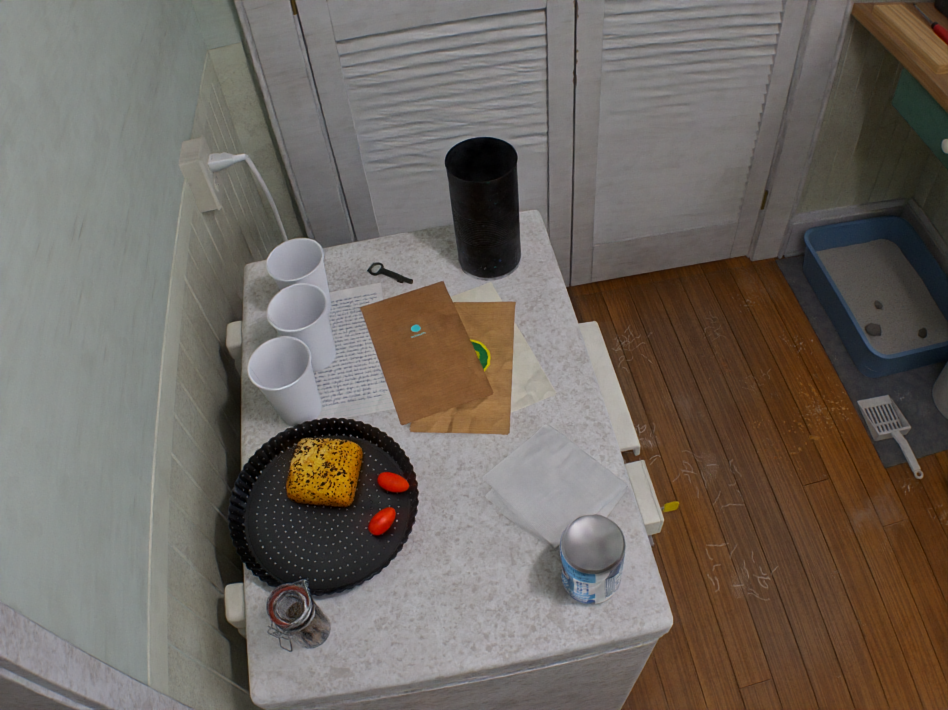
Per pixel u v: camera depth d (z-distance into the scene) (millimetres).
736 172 2010
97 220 802
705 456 1896
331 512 944
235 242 1454
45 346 638
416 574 889
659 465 1890
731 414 1964
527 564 889
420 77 1617
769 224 2163
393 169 1804
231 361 1279
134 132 960
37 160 664
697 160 1953
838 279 2155
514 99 1705
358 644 839
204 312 1169
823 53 1692
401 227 1950
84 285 745
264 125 1609
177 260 1072
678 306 2197
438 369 1065
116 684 590
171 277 1037
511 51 1606
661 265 2252
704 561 1726
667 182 1996
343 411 1035
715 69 1717
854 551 1703
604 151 1884
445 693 888
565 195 1958
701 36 1640
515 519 923
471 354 1076
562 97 1709
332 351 1076
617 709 1257
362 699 855
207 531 985
